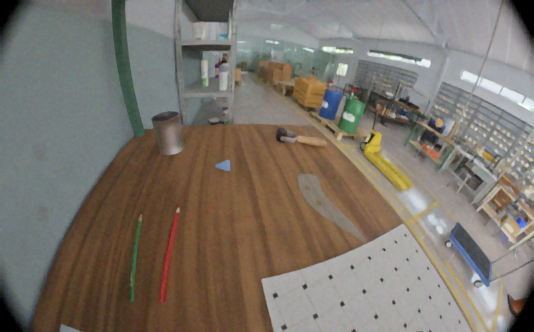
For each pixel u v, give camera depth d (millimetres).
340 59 11258
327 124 2863
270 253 207
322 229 247
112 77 291
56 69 111
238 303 145
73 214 172
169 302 128
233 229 232
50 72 100
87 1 110
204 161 361
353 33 8047
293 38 13033
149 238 190
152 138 423
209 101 3166
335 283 169
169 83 777
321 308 142
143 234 192
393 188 1676
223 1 825
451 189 1806
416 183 1829
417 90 5674
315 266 190
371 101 7327
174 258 177
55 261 94
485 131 2637
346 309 137
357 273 179
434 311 100
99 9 153
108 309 91
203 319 122
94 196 217
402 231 238
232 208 265
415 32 4127
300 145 478
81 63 168
